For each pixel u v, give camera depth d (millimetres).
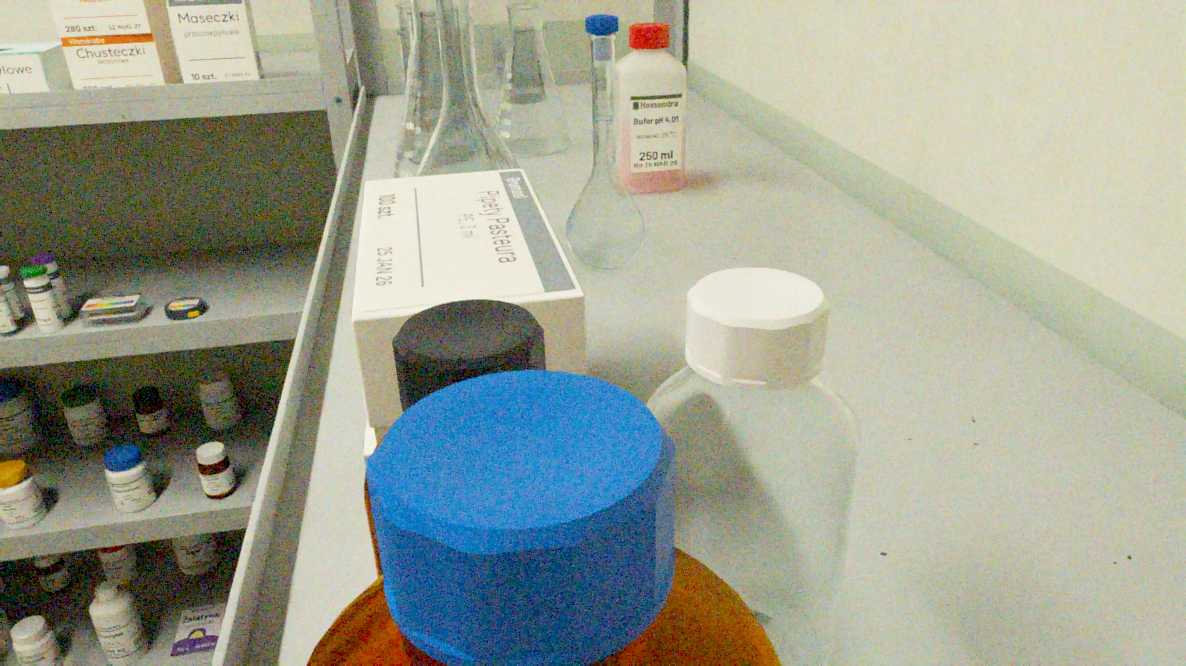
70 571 1929
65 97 1181
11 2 1466
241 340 1379
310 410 457
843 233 676
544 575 99
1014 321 533
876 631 312
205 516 1506
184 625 1765
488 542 97
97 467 1662
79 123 1198
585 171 844
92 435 1724
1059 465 399
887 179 720
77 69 1219
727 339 229
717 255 641
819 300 235
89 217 1641
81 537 1478
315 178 1689
